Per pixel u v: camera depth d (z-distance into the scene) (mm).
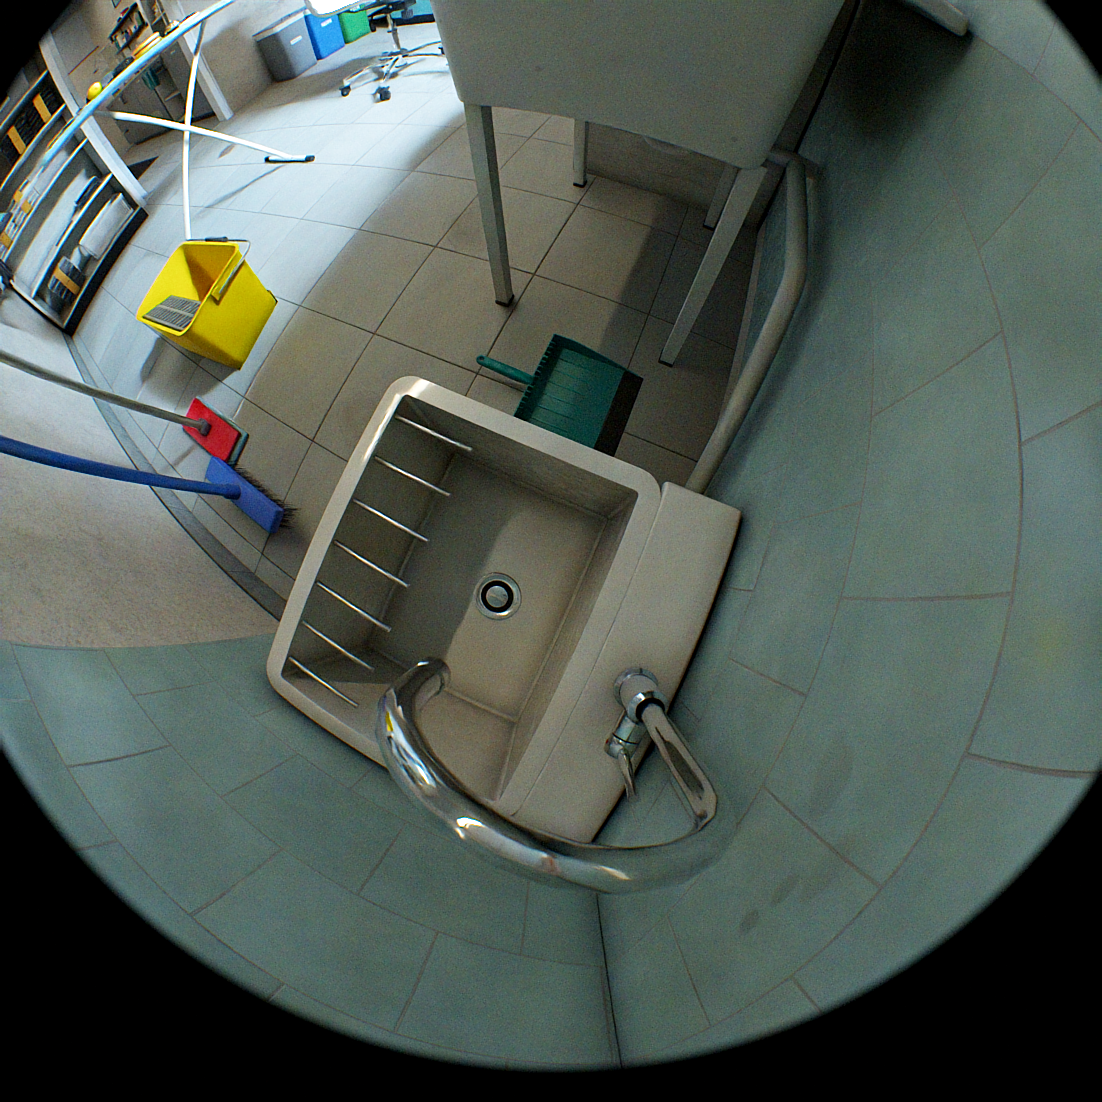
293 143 1303
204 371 902
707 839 100
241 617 522
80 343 998
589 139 990
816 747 160
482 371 885
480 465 784
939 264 200
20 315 469
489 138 530
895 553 187
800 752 171
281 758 268
